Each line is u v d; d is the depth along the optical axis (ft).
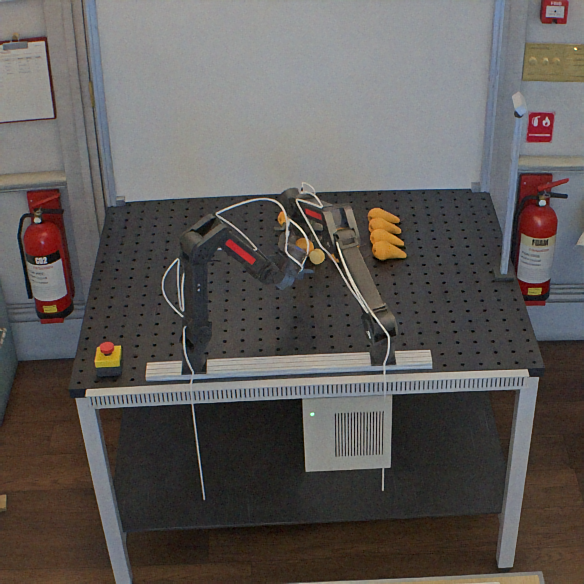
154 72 11.234
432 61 11.592
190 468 12.090
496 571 12.282
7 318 13.972
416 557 12.374
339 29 11.203
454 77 11.754
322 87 11.642
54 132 12.486
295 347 10.390
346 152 12.226
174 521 11.503
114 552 11.346
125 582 11.672
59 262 13.079
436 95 11.879
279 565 12.181
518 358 10.432
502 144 13.280
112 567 11.494
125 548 11.475
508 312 10.963
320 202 10.149
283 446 12.420
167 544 12.308
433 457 12.411
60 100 12.125
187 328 9.735
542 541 12.643
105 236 11.703
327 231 10.025
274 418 12.754
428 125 12.121
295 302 10.917
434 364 10.301
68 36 11.640
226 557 12.221
